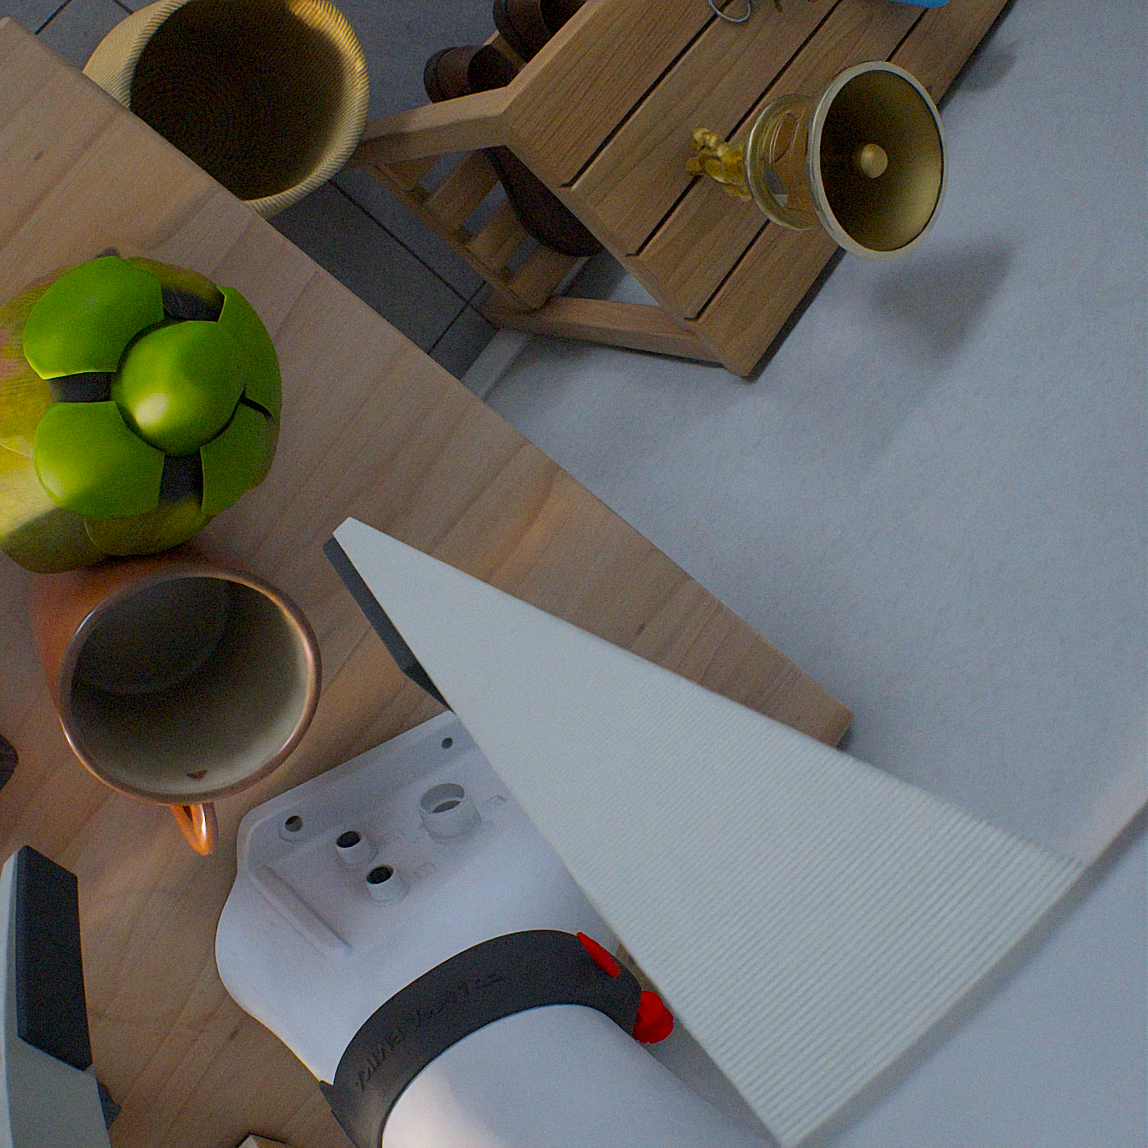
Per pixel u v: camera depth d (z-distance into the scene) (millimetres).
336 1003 364
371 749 449
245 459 286
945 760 612
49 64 294
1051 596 625
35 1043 74
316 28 813
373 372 401
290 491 395
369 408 404
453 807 432
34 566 289
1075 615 607
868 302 885
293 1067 473
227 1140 461
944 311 820
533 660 64
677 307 854
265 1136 475
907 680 661
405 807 444
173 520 280
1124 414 657
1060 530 645
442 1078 324
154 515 273
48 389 248
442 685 69
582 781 53
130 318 254
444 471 432
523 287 1111
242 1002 430
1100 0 907
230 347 256
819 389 865
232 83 974
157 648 372
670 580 523
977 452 724
